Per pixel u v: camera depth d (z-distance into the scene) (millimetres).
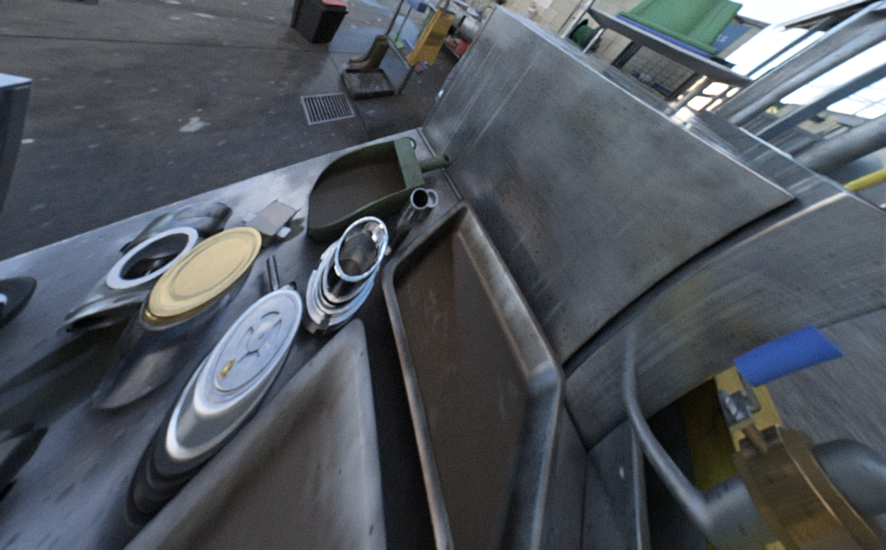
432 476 353
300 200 529
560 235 544
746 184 393
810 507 320
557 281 545
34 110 1223
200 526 307
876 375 803
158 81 1477
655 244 449
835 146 460
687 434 475
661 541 452
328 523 333
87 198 1059
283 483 337
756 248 380
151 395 351
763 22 2179
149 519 315
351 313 418
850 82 4810
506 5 3784
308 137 1540
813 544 321
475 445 424
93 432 333
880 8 771
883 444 617
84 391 345
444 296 519
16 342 355
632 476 412
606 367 481
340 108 1847
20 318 365
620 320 476
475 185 699
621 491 415
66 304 376
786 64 854
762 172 424
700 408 478
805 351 322
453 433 419
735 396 360
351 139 1664
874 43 690
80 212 1030
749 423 343
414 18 4676
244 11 2305
